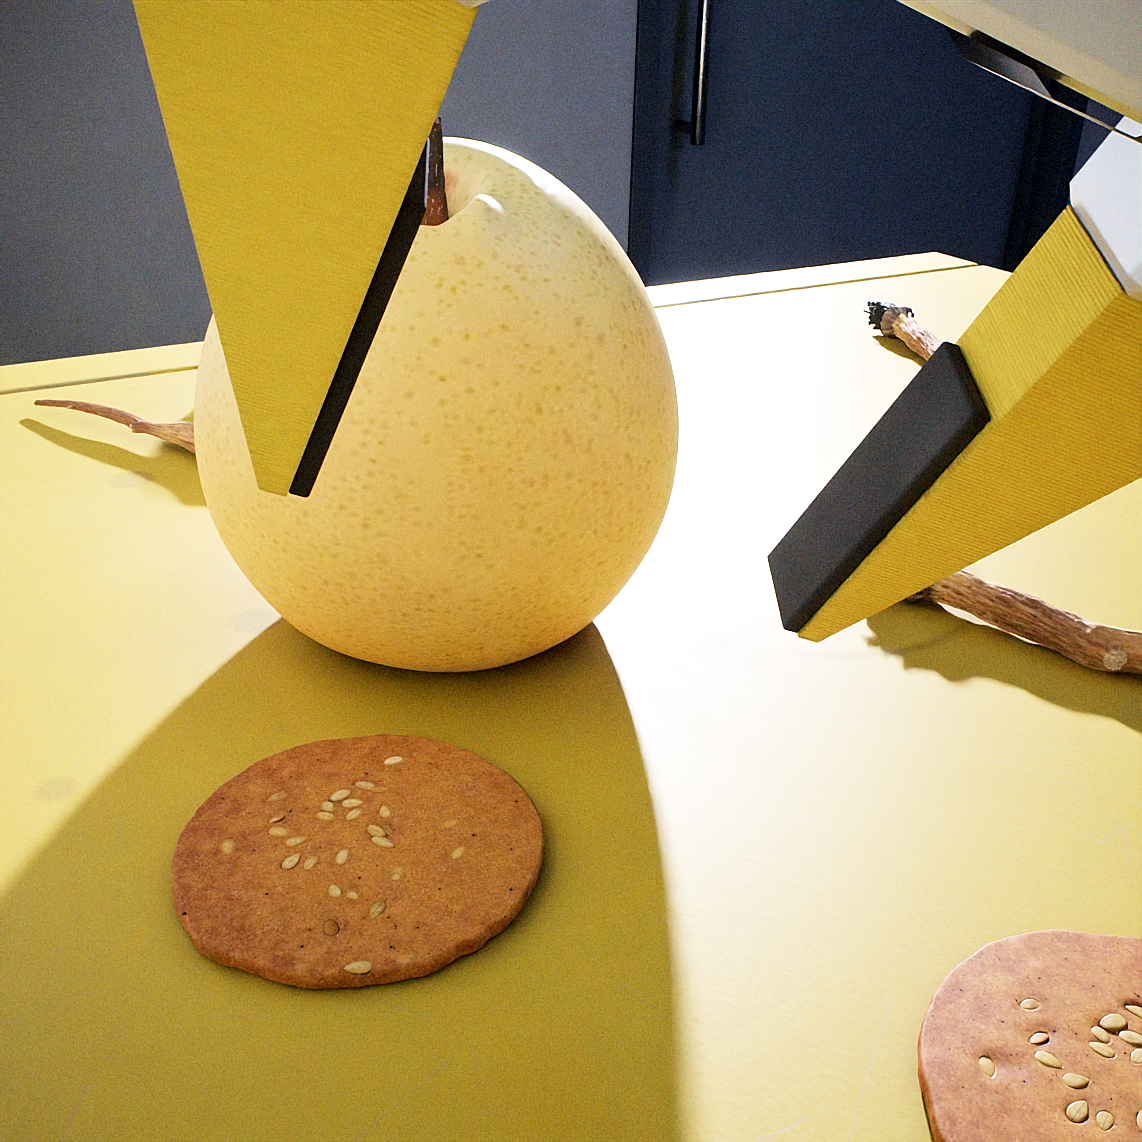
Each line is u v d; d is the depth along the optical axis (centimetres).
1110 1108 12.7
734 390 34.8
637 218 173.8
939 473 11.2
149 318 147.1
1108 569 24.9
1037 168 214.9
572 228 18.6
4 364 141.3
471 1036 13.9
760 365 37.0
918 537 11.7
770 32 180.9
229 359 9.7
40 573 23.9
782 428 32.0
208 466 19.2
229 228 8.9
